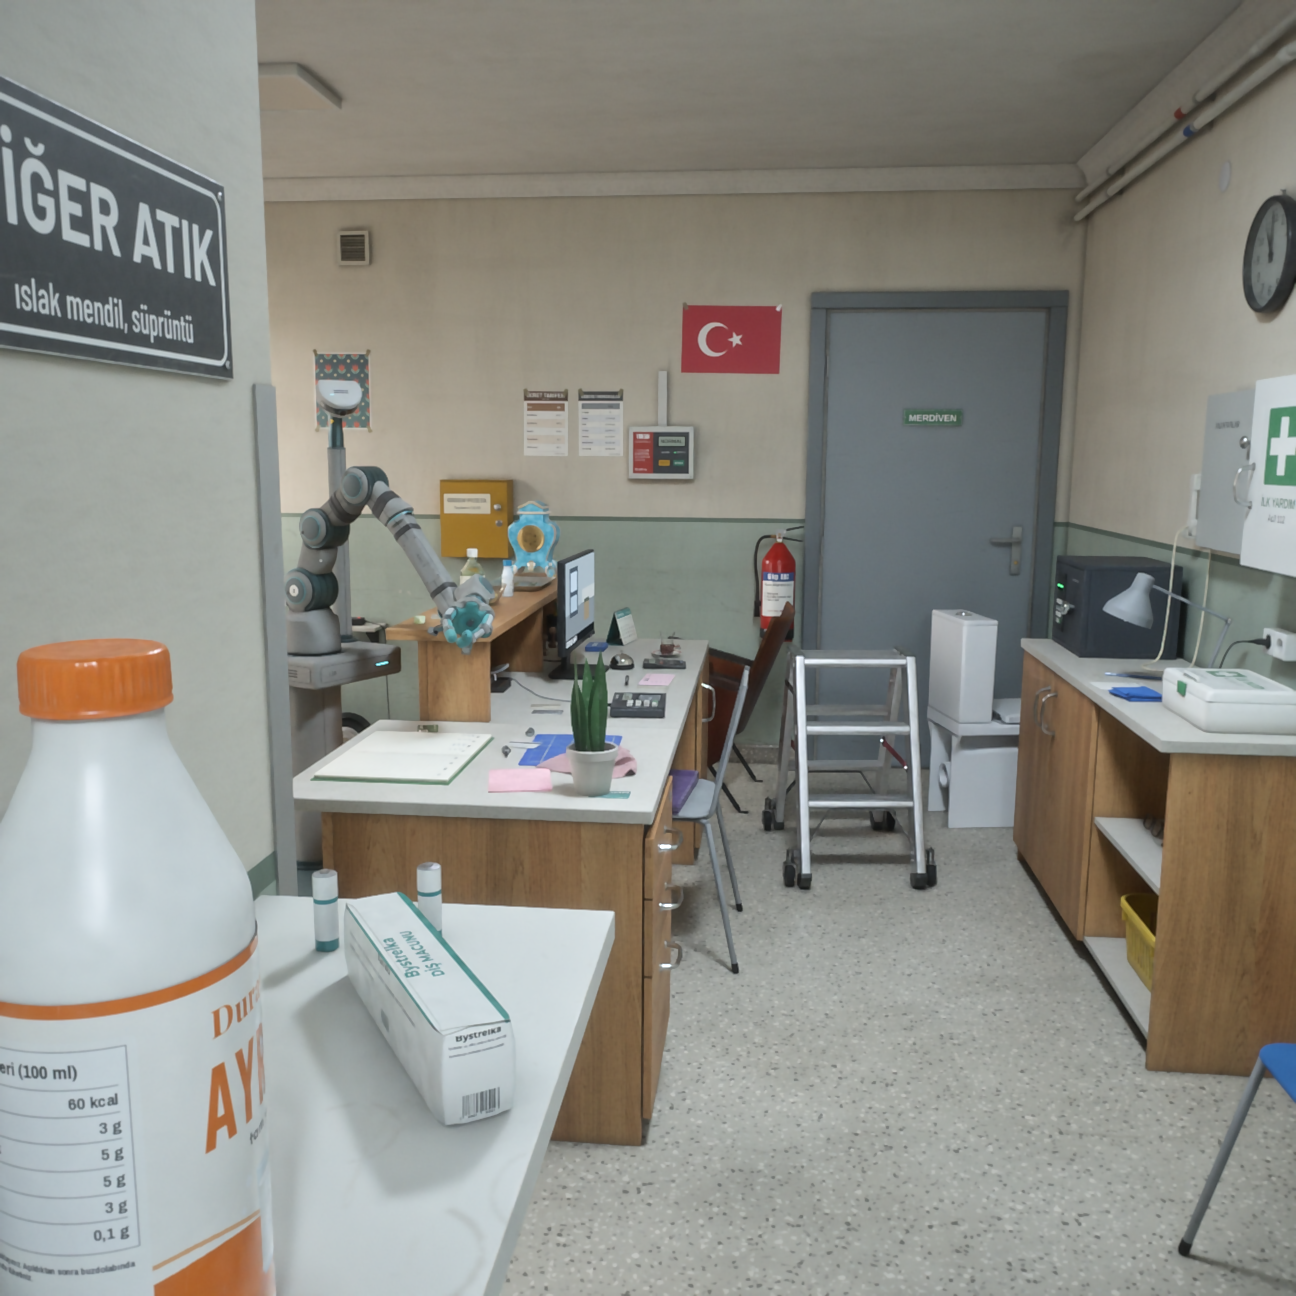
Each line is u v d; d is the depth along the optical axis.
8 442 0.533
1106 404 4.705
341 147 4.778
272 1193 0.483
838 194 5.147
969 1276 2.089
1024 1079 2.754
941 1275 2.092
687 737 4.111
